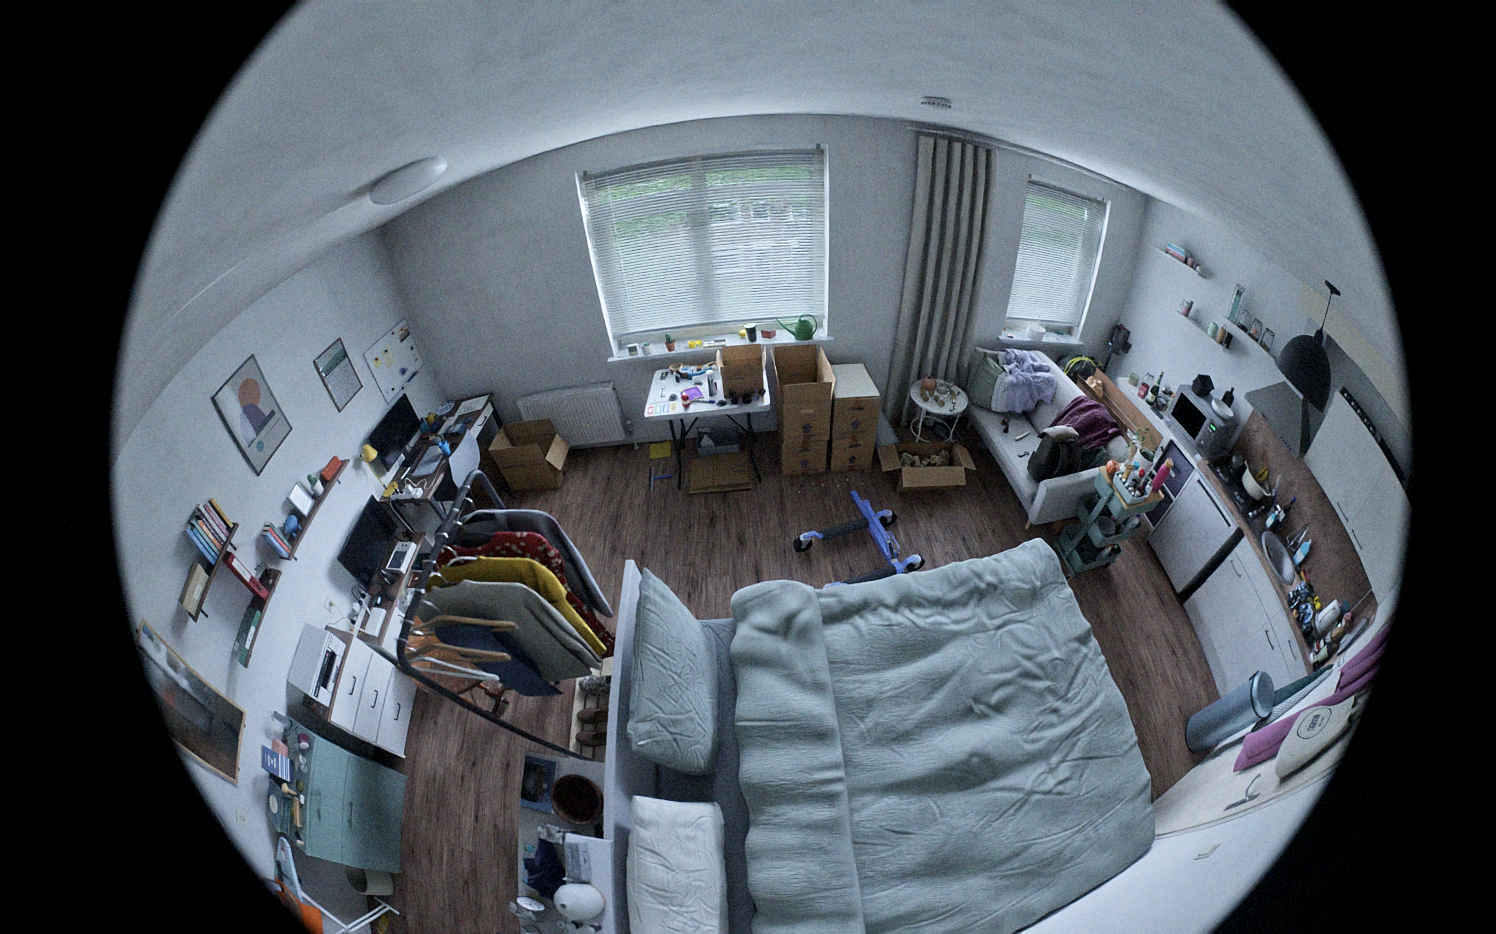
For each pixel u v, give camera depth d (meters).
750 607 1.590
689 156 2.172
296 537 1.206
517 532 1.077
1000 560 1.746
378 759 1.328
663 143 1.971
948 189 2.125
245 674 0.588
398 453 2.247
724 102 1.274
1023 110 0.762
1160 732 1.258
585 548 2.707
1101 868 0.563
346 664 1.242
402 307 2.305
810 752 1.143
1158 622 1.807
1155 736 1.256
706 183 2.232
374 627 1.592
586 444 3.487
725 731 1.352
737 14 0.334
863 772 1.137
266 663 0.780
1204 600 1.576
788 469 3.079
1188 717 1.227
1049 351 3.108
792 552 2.627
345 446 1.778
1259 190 0.232
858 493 2.965
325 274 1.407
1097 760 0.935
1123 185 1.950
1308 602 0.659
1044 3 0.147
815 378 3.117
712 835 0.950
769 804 1.018
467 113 0.476
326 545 1.519
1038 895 0.594
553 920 0.595
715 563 2.594
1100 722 1.041
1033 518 2.352
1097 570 2.233
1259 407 1.155
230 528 0.705
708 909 0.707
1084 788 0.866
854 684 1.389
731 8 0.310
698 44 0.464
